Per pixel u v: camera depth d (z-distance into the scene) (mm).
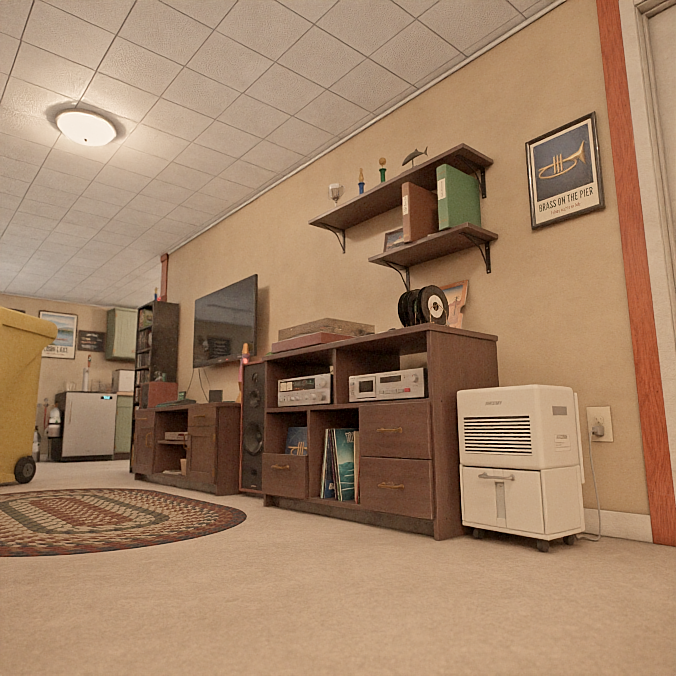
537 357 2155
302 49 2509
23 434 4021
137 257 5508
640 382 1831
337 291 3200
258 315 3887
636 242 1887
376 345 2300
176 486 3647
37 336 4181
